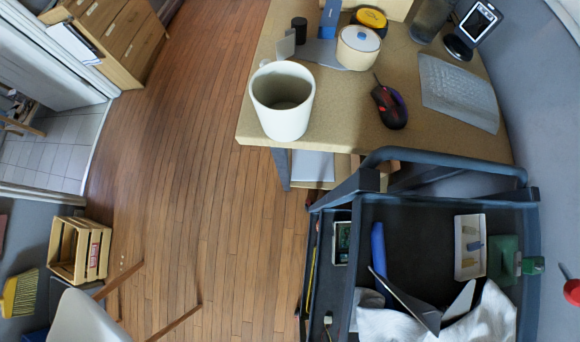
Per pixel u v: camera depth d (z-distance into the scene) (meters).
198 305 0.898
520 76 0.266
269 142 0.314
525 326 0.178
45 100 1.057
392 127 0.301
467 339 0.148
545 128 0.222
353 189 0.244
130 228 1.023
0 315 0.401
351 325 0.205
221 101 1.234
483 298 0.183
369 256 0.232
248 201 1.073
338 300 0.503
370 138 0.304
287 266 0.986
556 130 0.200
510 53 0.280
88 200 1.062
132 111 1.237
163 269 0.967
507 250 0.213
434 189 0.601
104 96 1.231
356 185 0.233
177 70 1.321
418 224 0.241
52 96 1.038
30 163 1.142
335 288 0.513
